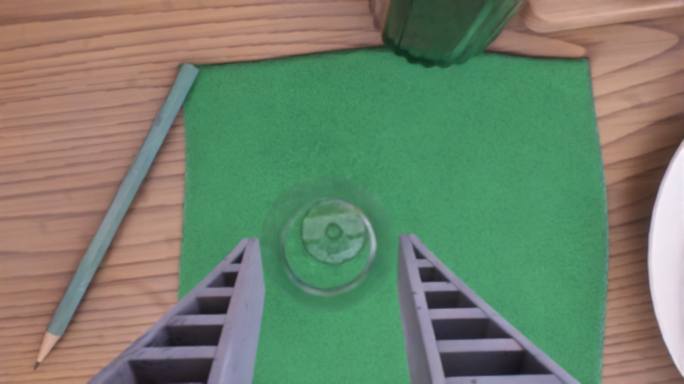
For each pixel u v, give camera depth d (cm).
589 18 24.2
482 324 11.0
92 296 25.1
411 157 25.3
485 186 25.2
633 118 25.4
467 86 25.3
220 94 25.3
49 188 25.3
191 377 10.4
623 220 25.2
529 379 9.4
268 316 25.0
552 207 25.1
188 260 25.0
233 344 10.6
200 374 10.3
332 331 24.9
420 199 25.2
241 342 11.3
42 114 25.4
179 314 11.3
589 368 24.8
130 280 25.1
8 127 25.4
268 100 25.3
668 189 23.3
